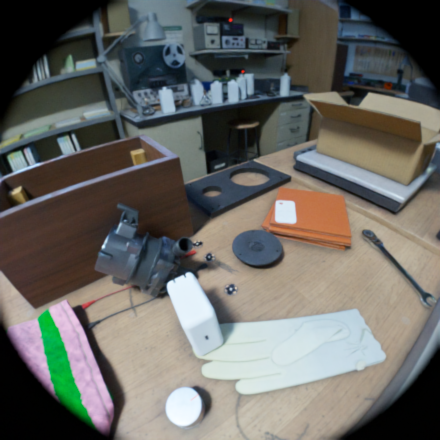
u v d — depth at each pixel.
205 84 1.994
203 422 0.196
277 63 2.537
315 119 2.622
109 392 0.208
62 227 0.277
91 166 0.414
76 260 0.311
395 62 3.107
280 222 0.406
